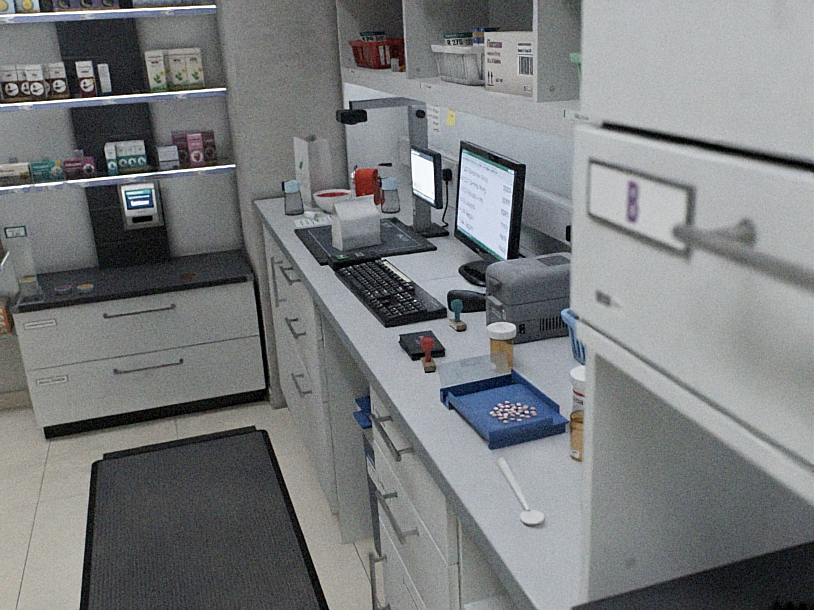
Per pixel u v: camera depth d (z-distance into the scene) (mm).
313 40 3107
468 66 2019
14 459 3221
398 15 3137
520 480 1207
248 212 3360
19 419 3553
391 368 1613
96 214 3458
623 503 827
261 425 3391
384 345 1728
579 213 703
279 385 3495
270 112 3139
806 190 453
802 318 470
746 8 479
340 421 2463
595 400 777
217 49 3481
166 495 2908
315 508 2796
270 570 2482
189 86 3348
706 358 561
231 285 3349
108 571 2515
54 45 3290
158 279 3362
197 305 3332
